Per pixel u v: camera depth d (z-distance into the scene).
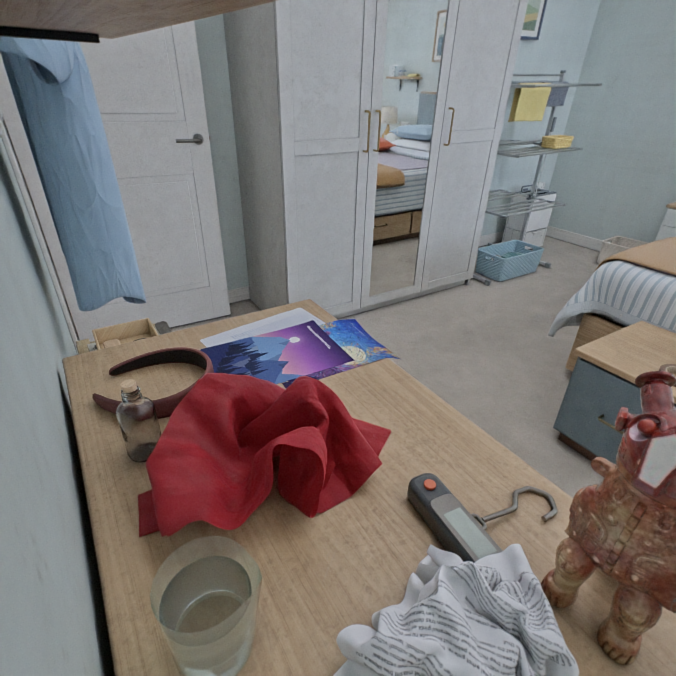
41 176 1.098
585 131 3.838
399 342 2.566
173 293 2.575
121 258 0.876
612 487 0.322
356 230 2.512
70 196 0.807
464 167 2.742
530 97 2.859
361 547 0.429
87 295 0.912
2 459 0.248
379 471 0.511
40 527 0.289
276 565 0.412
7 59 0.981
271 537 0.437
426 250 2.878
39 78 0.686
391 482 0.498
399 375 0.677
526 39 3.282
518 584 0.352
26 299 0.593
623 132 3.604
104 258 0.865
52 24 0.396
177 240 2.452
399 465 0.520
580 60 3.700
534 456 1.807
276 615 0.375
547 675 0.336
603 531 0.330
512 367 2.361
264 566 0.411
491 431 1.929
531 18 3.238
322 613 0.377
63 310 1.522
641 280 1.873
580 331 2.155
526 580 0.362
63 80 0.684
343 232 2.480
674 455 0.270
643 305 1.875
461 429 0.575
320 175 2.251
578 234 4.094
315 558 0.419
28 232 1.078
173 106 2.163
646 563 0.312
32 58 0.630
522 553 0.384
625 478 0.308
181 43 2.069
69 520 0.404
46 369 0.570
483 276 3.447
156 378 0.661
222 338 0.764
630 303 1.911
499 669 0.314
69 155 0.766
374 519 0.456
